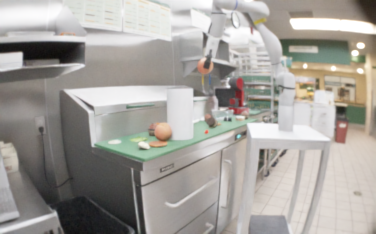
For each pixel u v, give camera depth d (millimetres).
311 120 4246
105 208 995
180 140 960
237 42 3087
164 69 1908
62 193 1288
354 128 5510
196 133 1102
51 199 1224
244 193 1420
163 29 1829
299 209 1704
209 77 2434
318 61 4369
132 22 1557
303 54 4641
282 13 3136
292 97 1002
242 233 1051
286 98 1006
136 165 745
